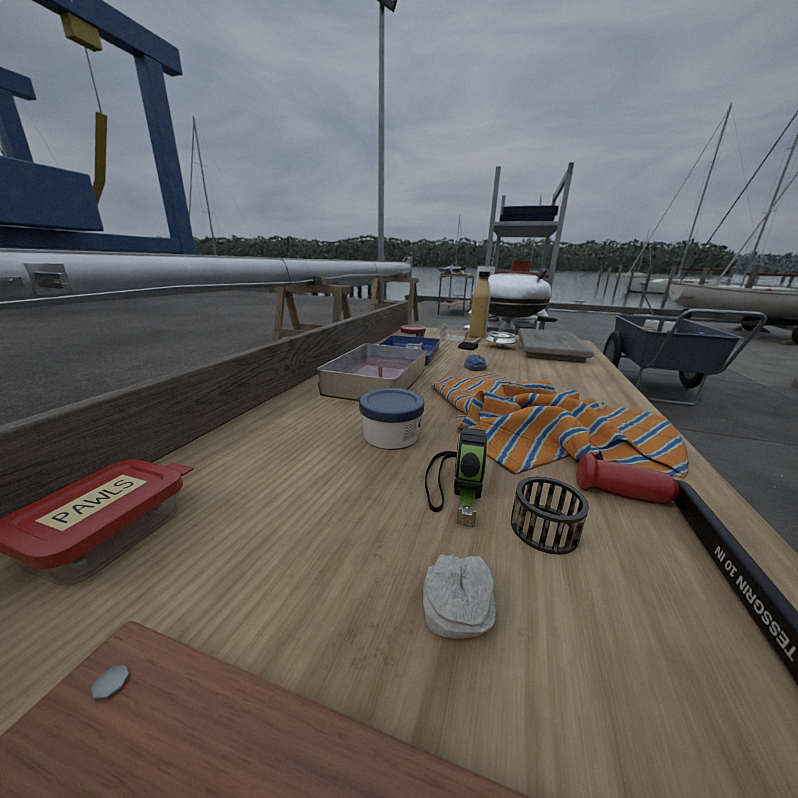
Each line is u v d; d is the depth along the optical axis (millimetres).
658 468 443
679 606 265
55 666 215
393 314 1229
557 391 716
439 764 156
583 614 257
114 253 1825
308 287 3627
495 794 148
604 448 484
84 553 257
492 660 225
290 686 208
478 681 213
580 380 790
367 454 462
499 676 216
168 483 319
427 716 196
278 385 649
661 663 226
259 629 240
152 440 424
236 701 176
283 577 280
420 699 204
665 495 365
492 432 494
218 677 186
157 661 193
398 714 197
